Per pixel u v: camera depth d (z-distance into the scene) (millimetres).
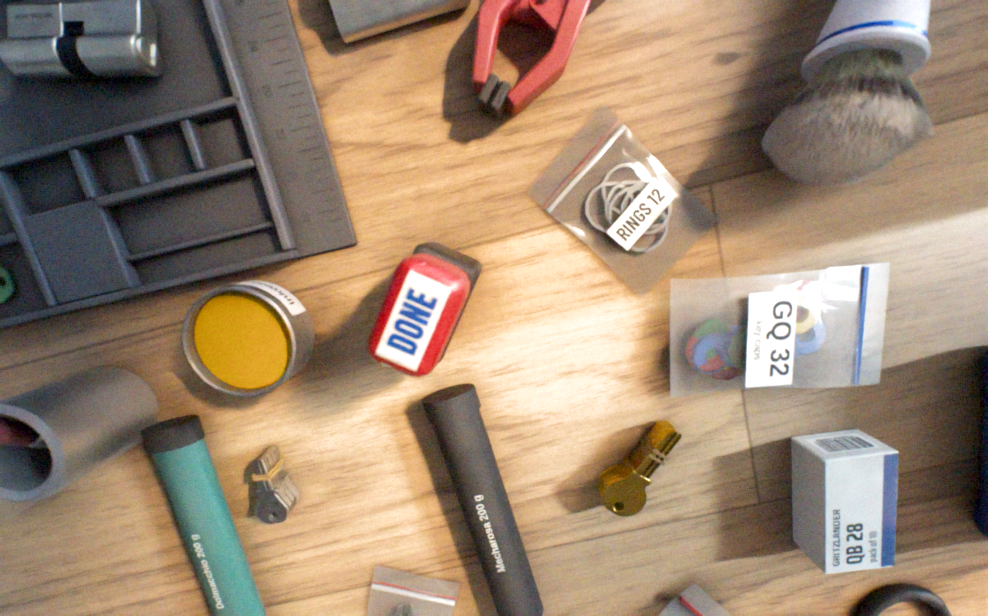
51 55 177
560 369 220
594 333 216
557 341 217
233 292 197
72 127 198
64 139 199
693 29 188
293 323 198
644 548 239
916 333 212
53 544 247
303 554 244
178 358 223
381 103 196
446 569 245
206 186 202
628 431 226
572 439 227
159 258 209
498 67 192
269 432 230
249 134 190
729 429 224
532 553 241
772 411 222
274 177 200
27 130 199
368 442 230
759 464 228
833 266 207
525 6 182
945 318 211
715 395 221
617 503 225
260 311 199
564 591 246
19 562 249
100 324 220
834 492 204
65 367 225
